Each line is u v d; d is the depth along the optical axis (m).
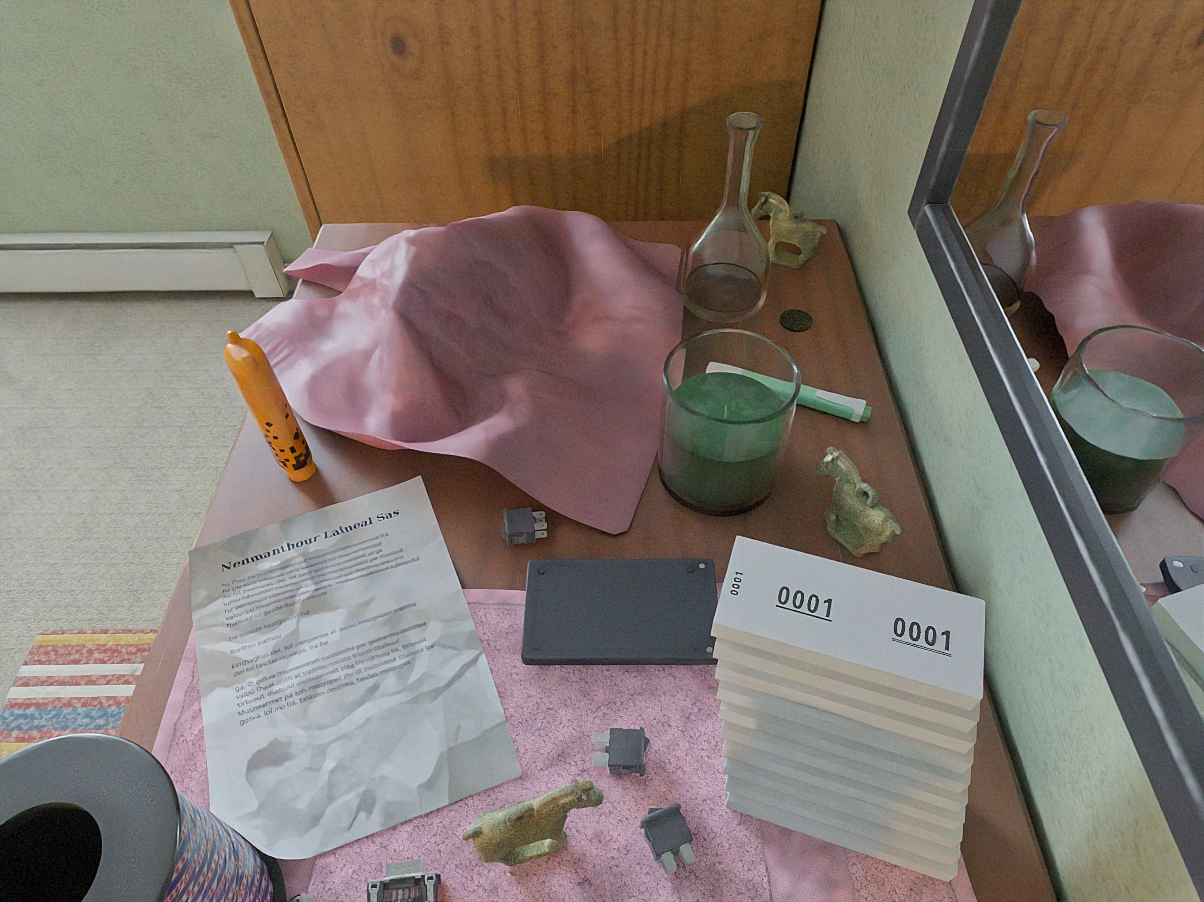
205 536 0.499
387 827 0.383
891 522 0.451
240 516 0.509
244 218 2.155
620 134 0.874
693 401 0.496
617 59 0.813
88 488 1.861
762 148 0.886
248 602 0.463
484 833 0.344
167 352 2.163
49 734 1.478
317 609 0.460
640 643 0.432
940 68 0.505
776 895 0.363
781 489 0.518
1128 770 0.324
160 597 1.670
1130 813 0.323
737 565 0.342
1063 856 0.371
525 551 0.489
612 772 0.396
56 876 0.310
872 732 0.329
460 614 0.457
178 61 1.836
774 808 0.376
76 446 1.946
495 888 0.366
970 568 0.467
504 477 0.527
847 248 0.708
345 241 0.702
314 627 0.453
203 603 0.463
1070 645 0.364
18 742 1.469
